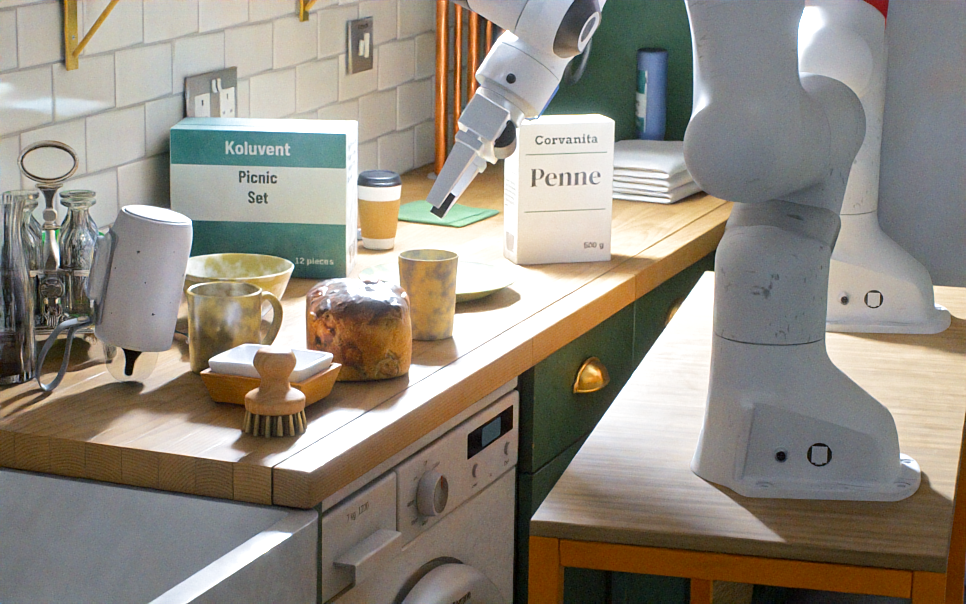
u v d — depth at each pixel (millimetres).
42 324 2692
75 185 2987
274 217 3132
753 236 2228
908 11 4484
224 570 2120
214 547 2330
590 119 3252
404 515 2611
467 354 2750
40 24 2874
